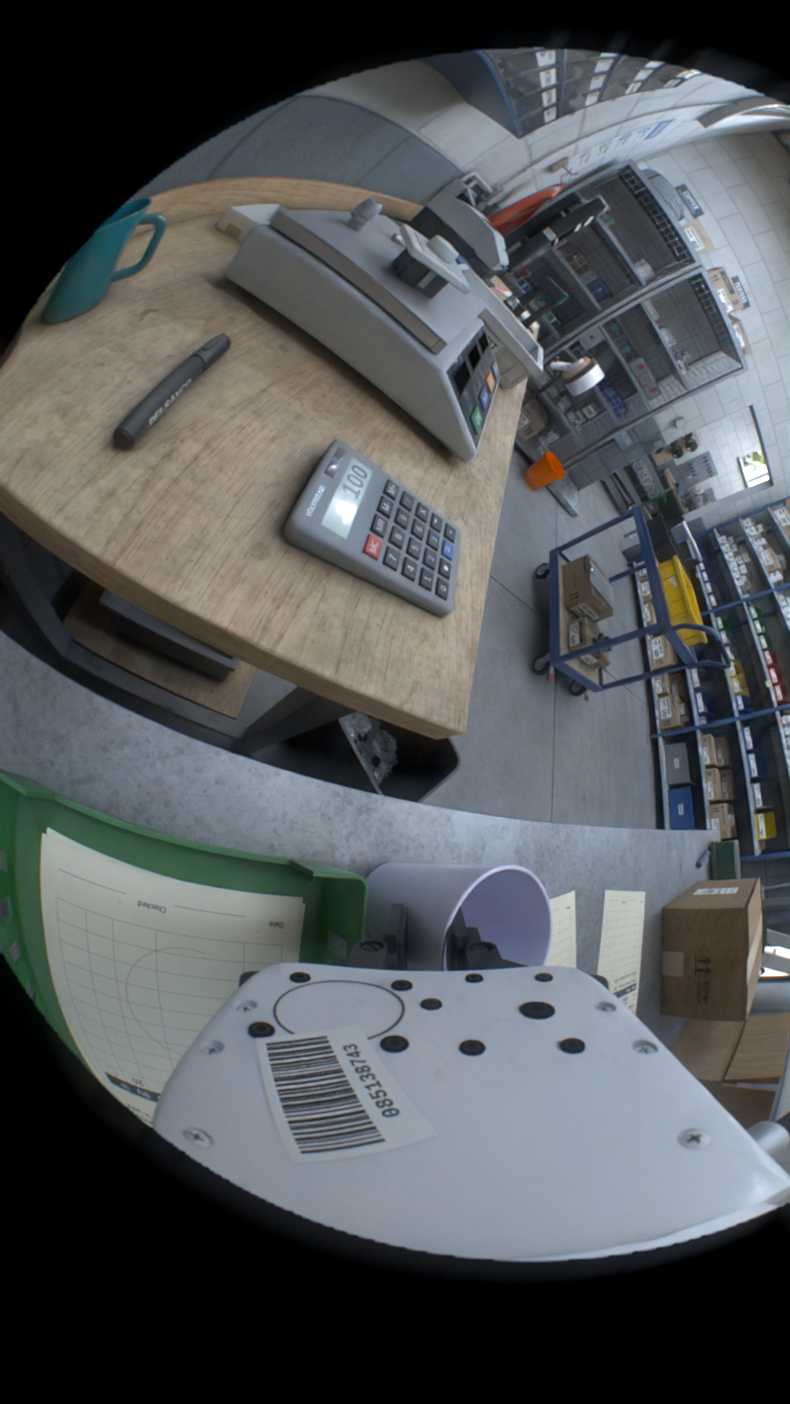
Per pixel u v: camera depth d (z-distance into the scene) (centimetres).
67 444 6.6
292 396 20.5
